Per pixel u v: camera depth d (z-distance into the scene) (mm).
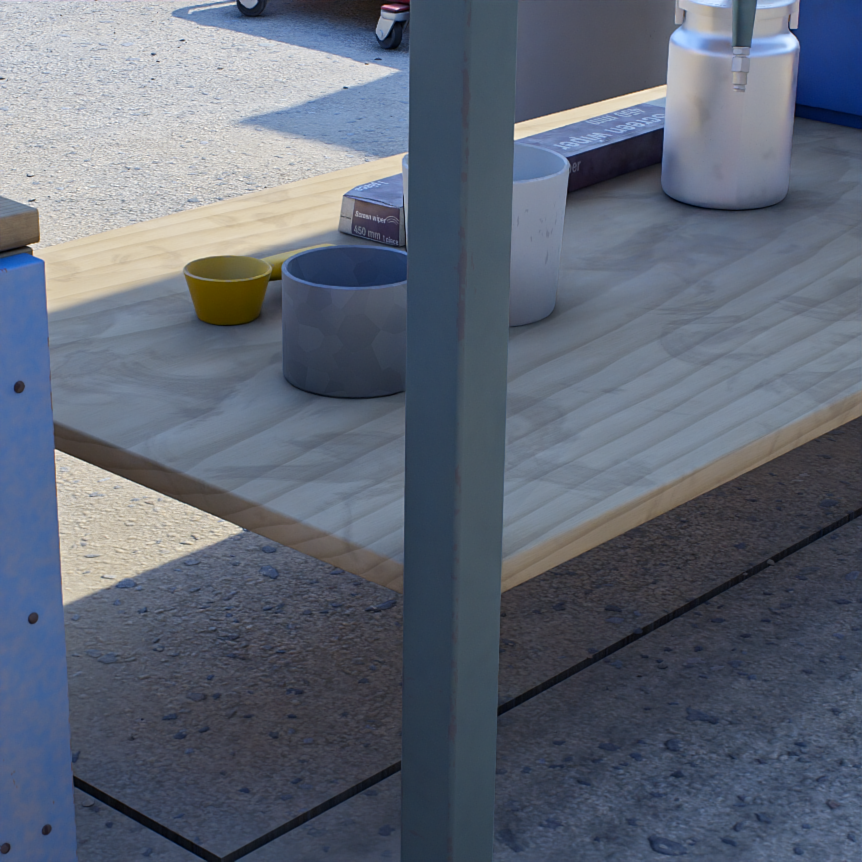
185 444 1171
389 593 1549
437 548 1015
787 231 1566
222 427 1195
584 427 1204
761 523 1672
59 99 2946
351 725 1372
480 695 1052
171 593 1543
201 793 1293
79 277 1440
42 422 976
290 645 1472
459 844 1072
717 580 1577
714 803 1292
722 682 1433
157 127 2807
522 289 1351
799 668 1452
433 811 1068
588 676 1438
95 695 1403
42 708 1023
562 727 1374
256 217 1578
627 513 1112
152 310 1379
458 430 986
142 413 1213
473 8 916
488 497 1014
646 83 2511
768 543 1638
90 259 1477
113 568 1580
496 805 1286
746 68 1526
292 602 1533
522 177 1410
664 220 1587
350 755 1338
